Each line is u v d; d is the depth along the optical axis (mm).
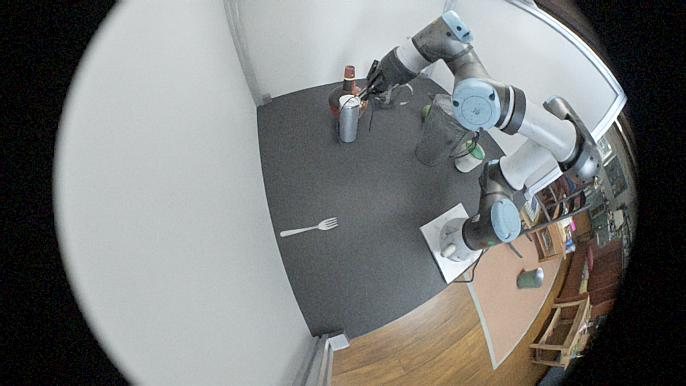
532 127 110
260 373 85
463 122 160
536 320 644
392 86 301
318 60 632
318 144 561
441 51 186
